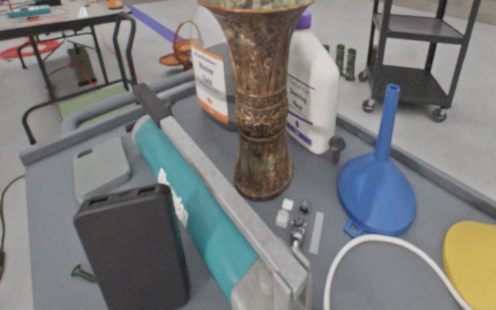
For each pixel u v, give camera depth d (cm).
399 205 32.4
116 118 46.9
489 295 24.4
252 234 20.8
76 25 154.5
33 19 143.7
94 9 172.2
